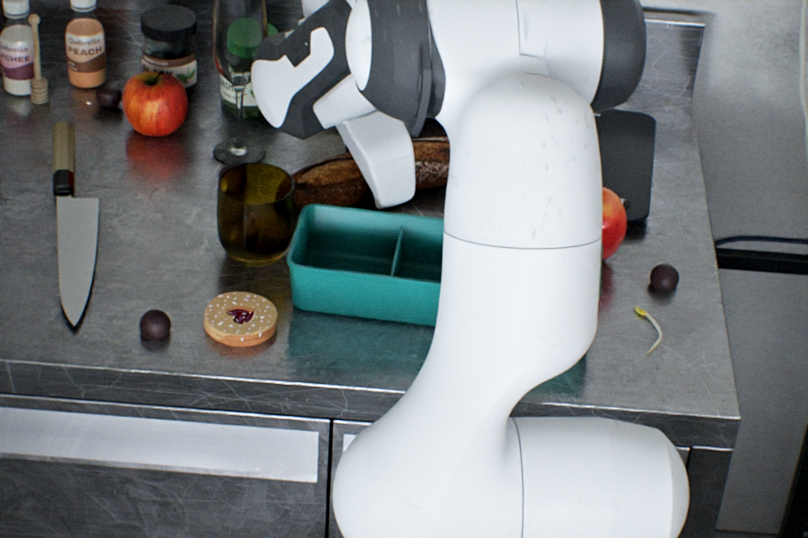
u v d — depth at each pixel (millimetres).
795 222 2245
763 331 2353
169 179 1889
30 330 1670
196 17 1978
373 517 1209
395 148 1745
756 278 2301
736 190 2220
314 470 1704
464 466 1199
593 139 1183
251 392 1642
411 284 1676
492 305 1179
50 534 1769
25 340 1658
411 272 1776
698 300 1773
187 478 1713
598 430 1243
